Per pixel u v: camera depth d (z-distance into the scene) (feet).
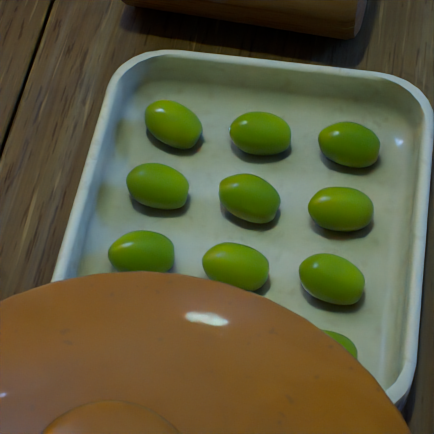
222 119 1.319
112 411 0.544
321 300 1.181
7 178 1.294
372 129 1.307
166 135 1.270
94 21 1.429
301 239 1.224
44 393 0.636
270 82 1.308
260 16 1.344
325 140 1.254
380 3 1.438
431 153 1.215
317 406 0.637
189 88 1.334
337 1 1.296
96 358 0.649
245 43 1.404
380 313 1.171
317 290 1.152
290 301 1.181
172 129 1.264
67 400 0.633
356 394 0.648
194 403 0.630
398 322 1.152
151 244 1.170
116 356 0.649
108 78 1.376
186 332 0.663
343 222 1.199
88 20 1.431
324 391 0.645
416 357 1.080
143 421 0.540
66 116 1.343
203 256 1.176
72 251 1.155
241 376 0.642
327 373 0.654
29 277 1.219
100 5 1.445
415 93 1.259
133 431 0.536
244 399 0.632
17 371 0.647
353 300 1.156
